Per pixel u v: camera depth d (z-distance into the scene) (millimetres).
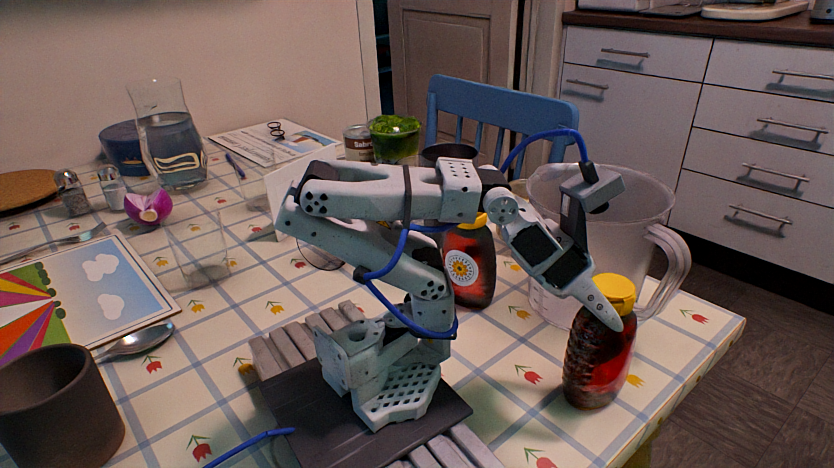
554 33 2038
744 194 1761
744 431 1360
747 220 1784
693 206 1911
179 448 476
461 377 542
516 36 2346
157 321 637
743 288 1902
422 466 406
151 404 524
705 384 1503
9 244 822
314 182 353
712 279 1957
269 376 497
